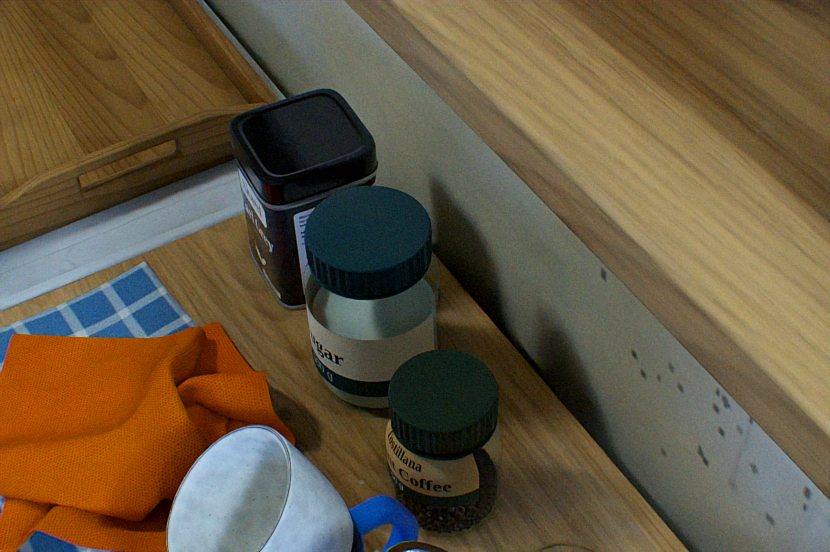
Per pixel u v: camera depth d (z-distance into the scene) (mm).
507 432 838
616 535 780
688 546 817
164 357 840
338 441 838
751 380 313
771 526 715
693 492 784
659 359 761
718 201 345
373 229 791
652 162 356
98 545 783
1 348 901
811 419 296
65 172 989
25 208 989
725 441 727
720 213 341
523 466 819
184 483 657
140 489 780
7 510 803
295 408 858
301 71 1130
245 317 917
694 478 776
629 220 341
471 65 390
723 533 769
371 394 835
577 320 838
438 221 983
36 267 988
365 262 772
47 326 914
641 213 343
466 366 747
